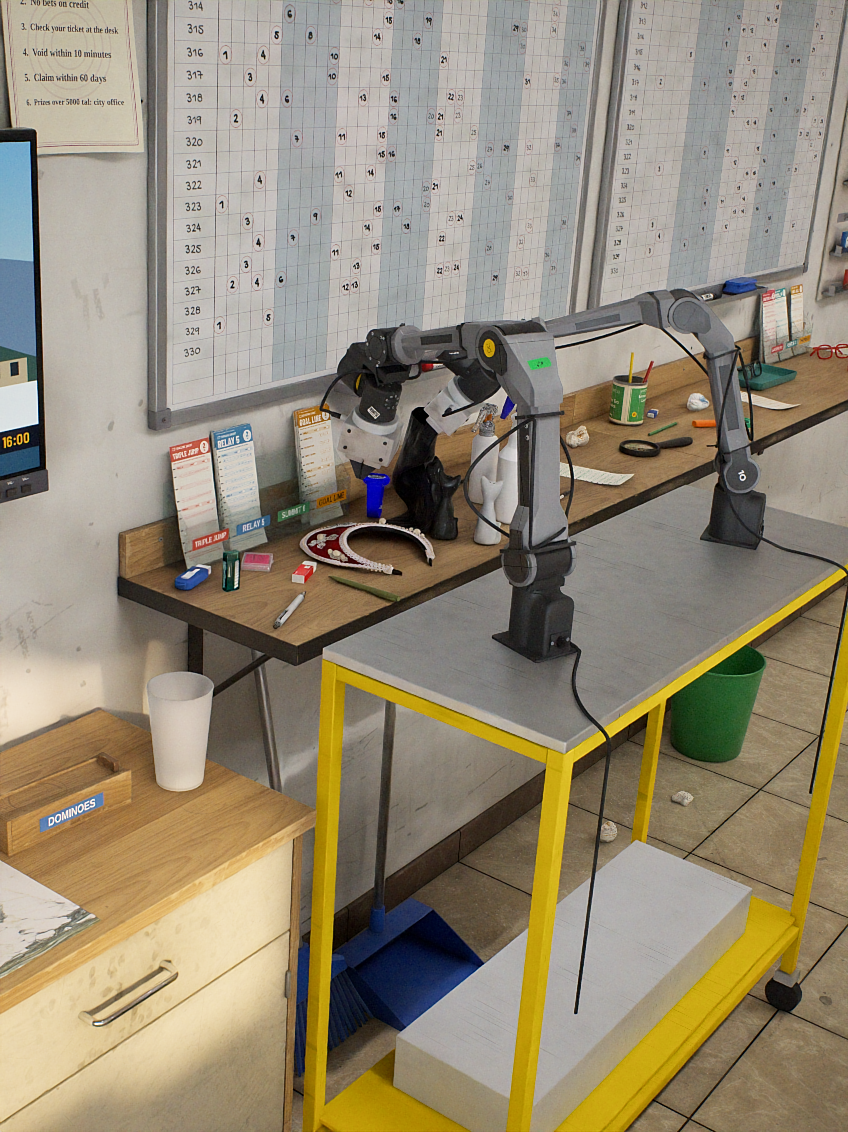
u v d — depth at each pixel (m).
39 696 2.078
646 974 2.395
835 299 4.307
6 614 1.986
